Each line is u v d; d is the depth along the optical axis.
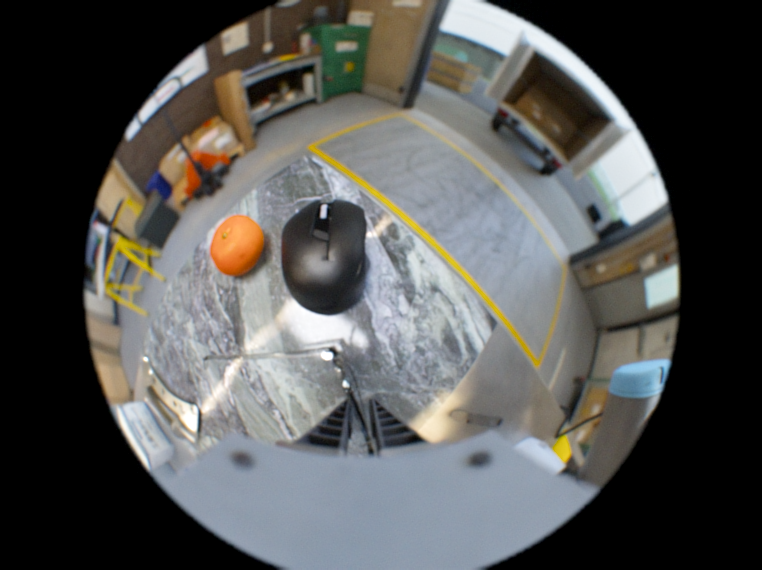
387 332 0.141
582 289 1.458
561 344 1.185
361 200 0.167
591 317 1.428
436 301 0.154
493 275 1.186
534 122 1.497
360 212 0.142
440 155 1.442
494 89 0.997
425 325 0.147
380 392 0.128
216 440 0.082
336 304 0.121
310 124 1.330
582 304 1.410
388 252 0.157
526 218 1.462
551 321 1.213
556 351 1.154
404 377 0.134
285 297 0.134
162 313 0.099
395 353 0.138
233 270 0.109
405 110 1.648
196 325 0.110
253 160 1.124
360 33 0.614
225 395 0.102
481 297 1.124
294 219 0.126
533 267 1.304
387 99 1.636
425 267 0.160
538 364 1.085
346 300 0.123
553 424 0.140
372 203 0.168
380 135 1.391
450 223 1.227
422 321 0.147
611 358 0.907
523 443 0.124
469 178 1.421
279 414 0.109
